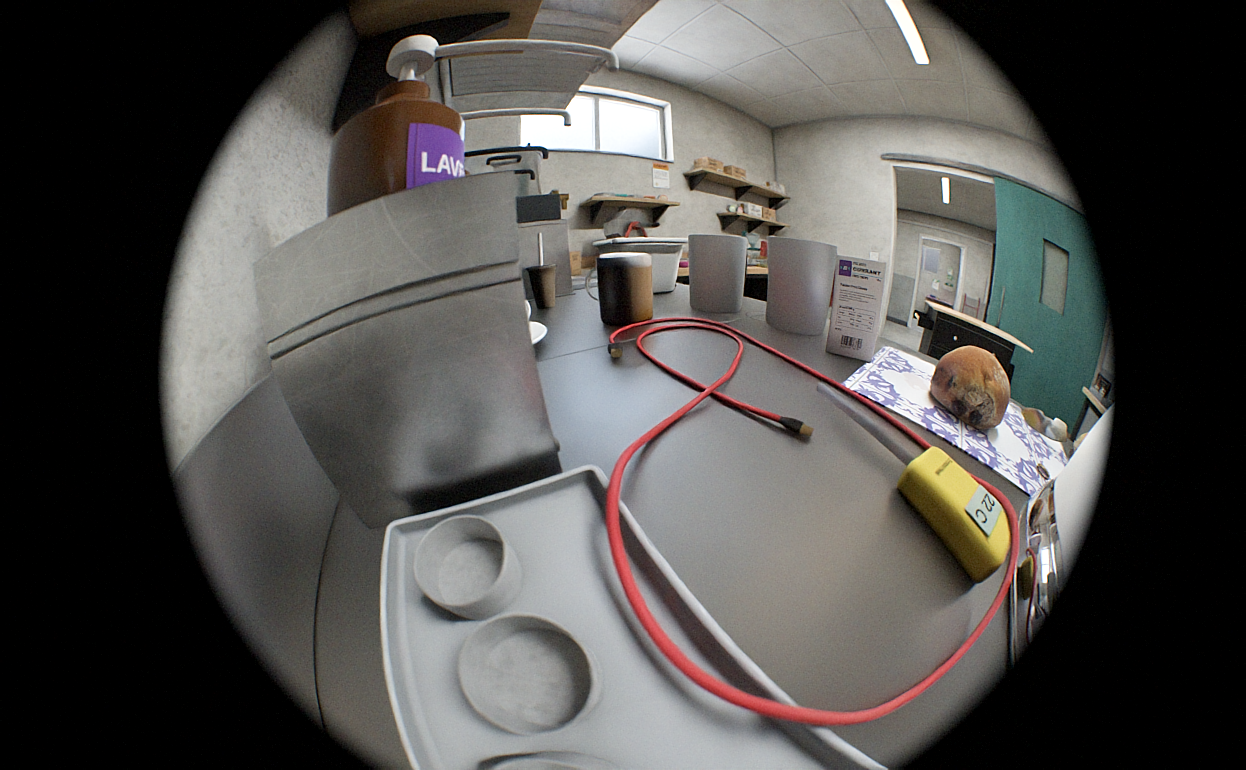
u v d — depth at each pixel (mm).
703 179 1897
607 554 89
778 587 71
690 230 2044
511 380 100
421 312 73
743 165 2014
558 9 195
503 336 92
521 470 117
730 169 1778
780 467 129
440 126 62
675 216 1928
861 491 102
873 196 1449
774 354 270
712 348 289
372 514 80
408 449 85
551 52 358
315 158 57
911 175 1687
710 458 141
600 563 85
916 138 783
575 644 55
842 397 158
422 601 57
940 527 59
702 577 81
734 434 158
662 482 127
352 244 51
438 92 358
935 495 67
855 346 246
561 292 668
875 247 1641
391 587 54
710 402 192
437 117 58
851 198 1648
